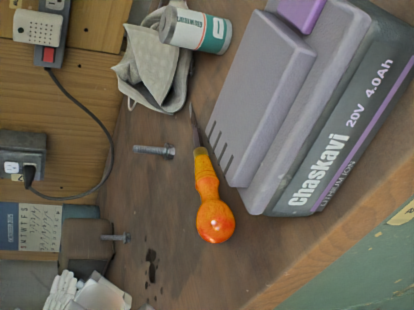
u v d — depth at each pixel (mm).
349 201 184
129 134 675
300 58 144
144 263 523
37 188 928
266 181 175
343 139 163
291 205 186
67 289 477
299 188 178
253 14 175
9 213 980
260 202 182
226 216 277
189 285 367
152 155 524
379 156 168
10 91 691
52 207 1001
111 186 806
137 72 448
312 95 148
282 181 176
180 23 301
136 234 575
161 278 449
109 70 711
